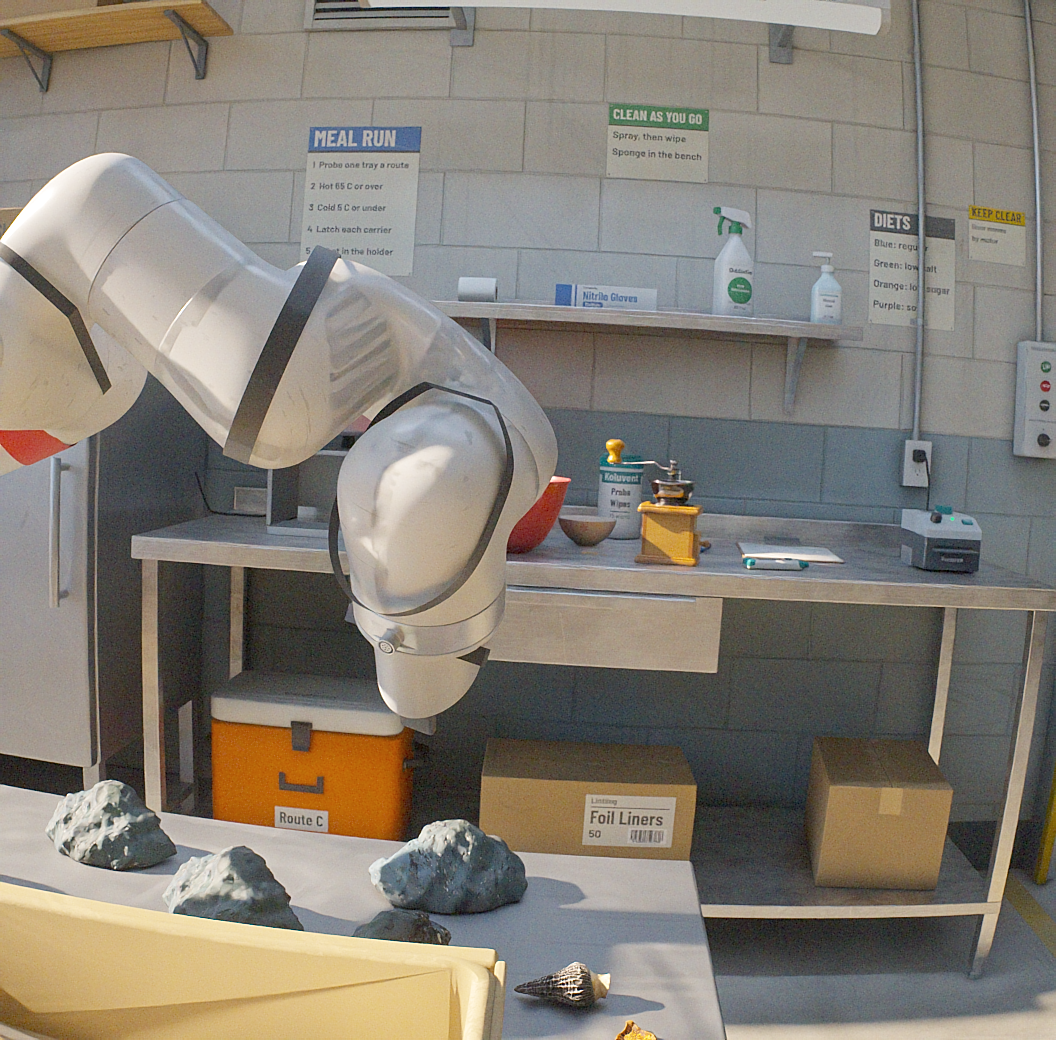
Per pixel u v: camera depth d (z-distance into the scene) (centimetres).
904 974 220.6
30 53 279.9
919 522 230.9
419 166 278.9
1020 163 265.3
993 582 212.2
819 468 276.2
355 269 54.5
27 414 53.9
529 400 55.0
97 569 221.1
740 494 278.4
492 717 287.7
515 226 278.1
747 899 220.8
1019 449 265.9
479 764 288.9
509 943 63.5
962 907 213.9
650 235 275.5
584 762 245.0
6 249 50.8
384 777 235.2
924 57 265.4
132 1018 42.0
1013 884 267.5
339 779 235.7
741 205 273.0
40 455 66.8
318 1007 41.5
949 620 269.0
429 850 69.7
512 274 279.1
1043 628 208.6
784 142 270.7
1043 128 263.9
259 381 49.4
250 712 235.7
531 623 214.5
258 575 290.1
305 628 290.1
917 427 270.7
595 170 275.4
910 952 231.5
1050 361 261.7
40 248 51.0
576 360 279.4
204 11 255.6
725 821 269.4
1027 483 271.7
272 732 235.8
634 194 275.0
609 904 69.8
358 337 52.5
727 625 281.0
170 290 50.0
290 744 235.7
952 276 269.4
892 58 266.3
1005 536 273.2
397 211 280.1
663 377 277.9
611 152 274.5
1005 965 220.2
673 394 278.0
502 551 53.4
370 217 280.8
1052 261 266.6
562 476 281.7
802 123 269.9
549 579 213.0
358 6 275.0
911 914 214.9
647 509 219.9
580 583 212.5
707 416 277.7
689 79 271.5
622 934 65.2
